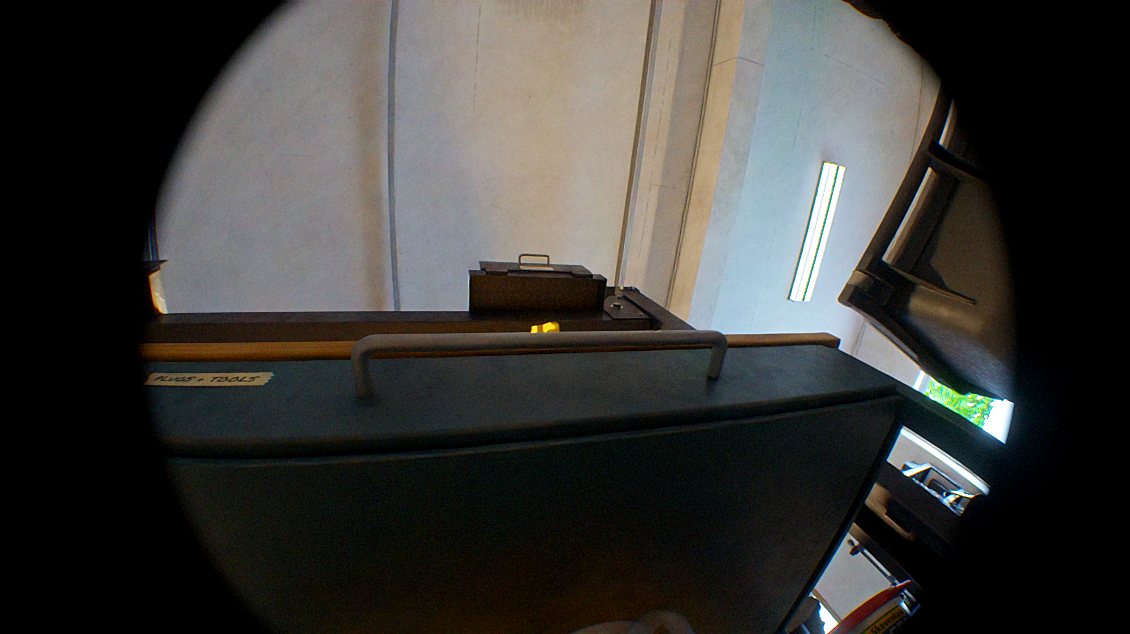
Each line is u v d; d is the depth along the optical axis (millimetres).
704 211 2607
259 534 236
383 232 2288
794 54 2582
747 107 2336
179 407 234
